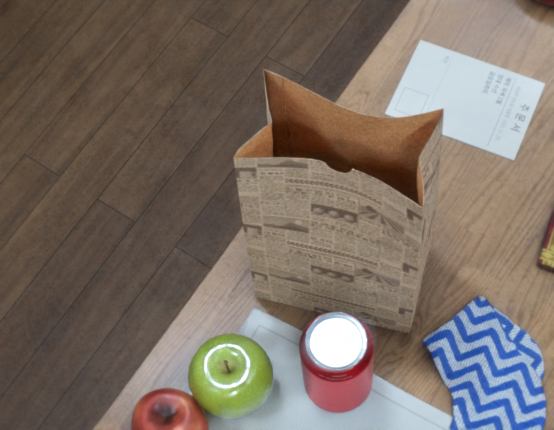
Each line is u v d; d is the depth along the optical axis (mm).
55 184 2187
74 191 2177
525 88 1213
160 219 2138
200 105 2243
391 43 1251
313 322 982
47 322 2061
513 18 1256
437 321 1105
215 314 1124
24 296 2087
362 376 986
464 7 1266
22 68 2313
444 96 1215
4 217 2163
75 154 2213
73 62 2310
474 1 1269
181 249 2108
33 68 2311
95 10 2365
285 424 1070
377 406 1071
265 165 888
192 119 2230
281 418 1073
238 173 902
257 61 2279
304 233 976
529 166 1173
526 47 1238
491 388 1066
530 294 1111
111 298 2074
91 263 2108
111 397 1990
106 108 2255
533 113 1200
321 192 917
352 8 2322
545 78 1219
